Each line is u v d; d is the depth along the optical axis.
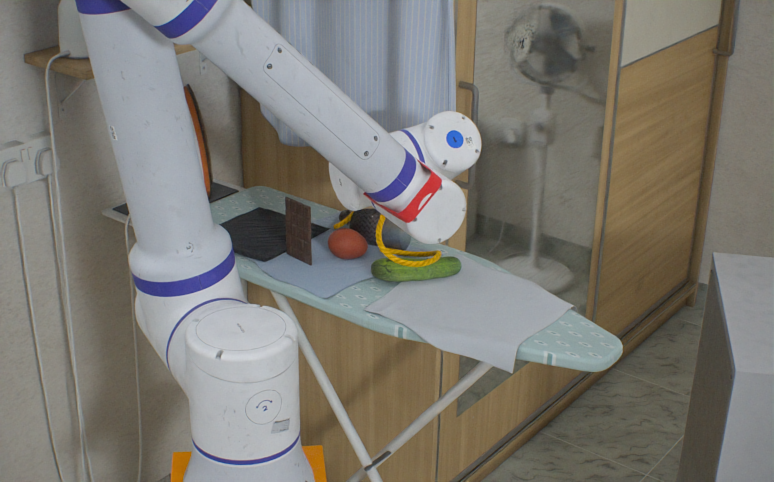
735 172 3.682
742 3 3.479
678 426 3.227
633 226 3.354
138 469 2.756
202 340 1.530
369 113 2.178
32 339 2.380
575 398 3.347
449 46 2.015
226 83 2.644
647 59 3.120
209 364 1.506
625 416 3.275
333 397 2.286
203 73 2.570
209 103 2.618
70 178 2.348
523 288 2.069
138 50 1.481
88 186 2.393
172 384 2.775
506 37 2.438
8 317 2.312
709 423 2.097
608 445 3.140
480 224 2.564
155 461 2.799
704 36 3.418
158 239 1.615
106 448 2.647
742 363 1.876
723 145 3.678
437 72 2.060
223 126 2.676
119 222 2.493
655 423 3.242
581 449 3.122
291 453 1.604
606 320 3.381
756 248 3.720
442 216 1.637
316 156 2.585
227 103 2.665
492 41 2.396
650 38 3.100
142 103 1.514
